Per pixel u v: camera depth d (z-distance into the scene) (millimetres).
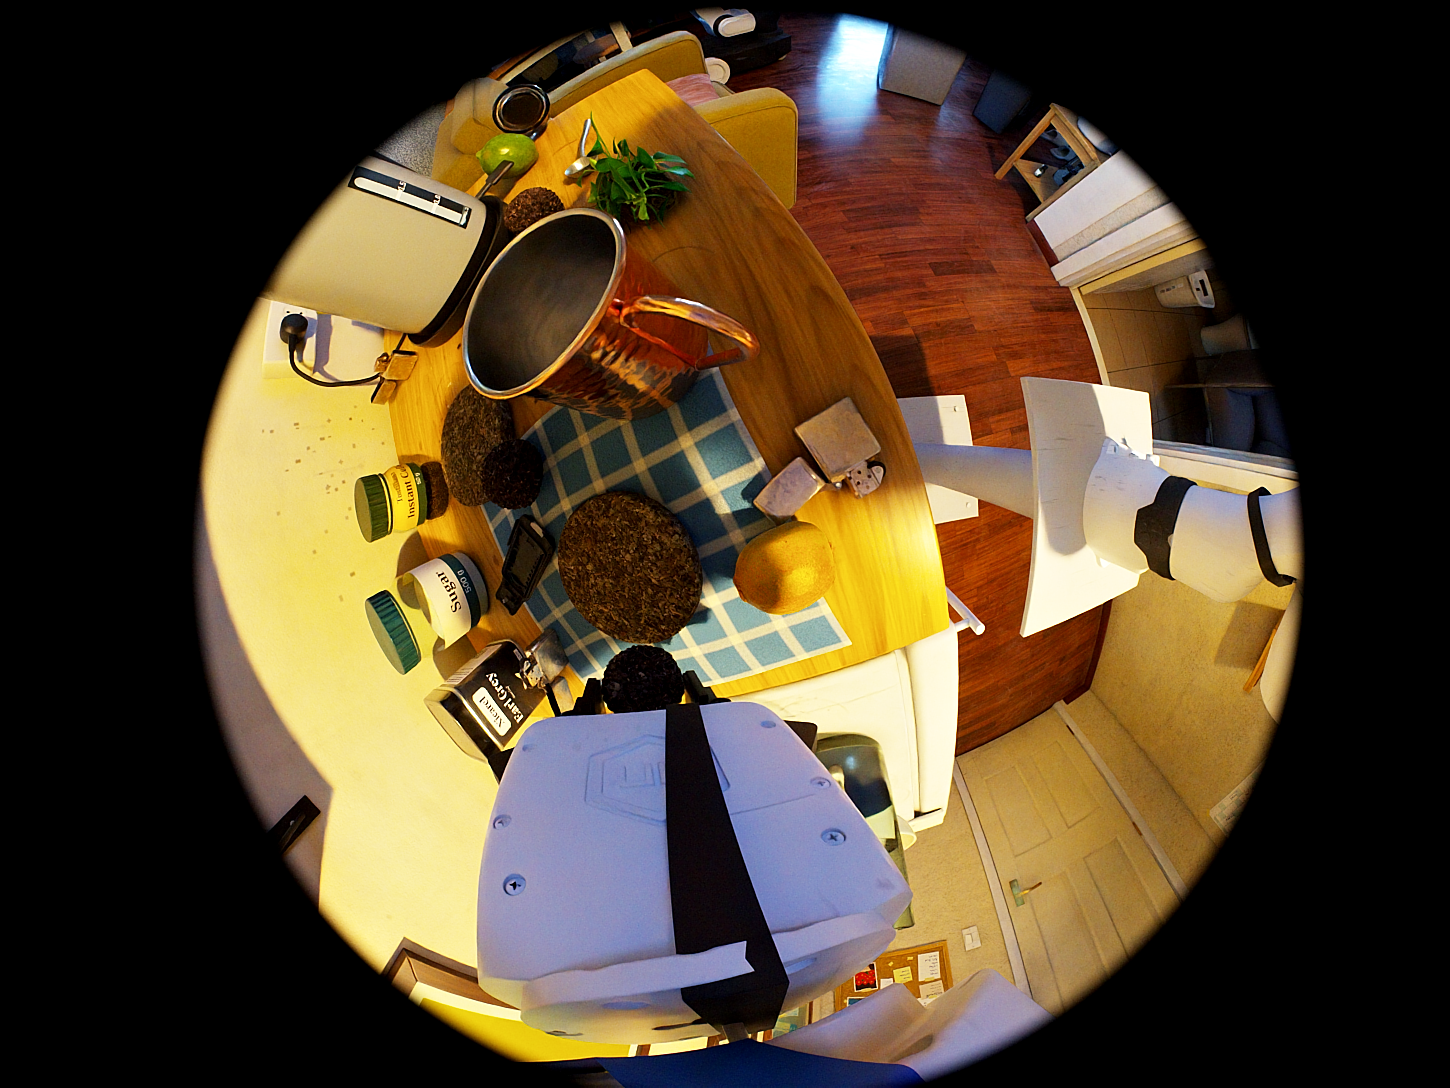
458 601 200
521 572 223
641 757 77
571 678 265
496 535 219
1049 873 421
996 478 454
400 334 153
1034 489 255
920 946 455
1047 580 278
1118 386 590
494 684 215
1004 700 1229
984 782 1124
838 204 603
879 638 210
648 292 83
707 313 68
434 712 170
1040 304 588
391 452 212
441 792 160
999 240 512
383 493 133
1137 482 151
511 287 74
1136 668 673
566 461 192
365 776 87
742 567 161
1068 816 596
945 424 864
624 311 72
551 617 239
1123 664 782
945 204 500
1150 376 476
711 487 187
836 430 157
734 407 169
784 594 155
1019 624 1075
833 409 154
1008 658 1139
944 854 868
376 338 148
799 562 152
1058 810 665
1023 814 794
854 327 145
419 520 181
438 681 228
